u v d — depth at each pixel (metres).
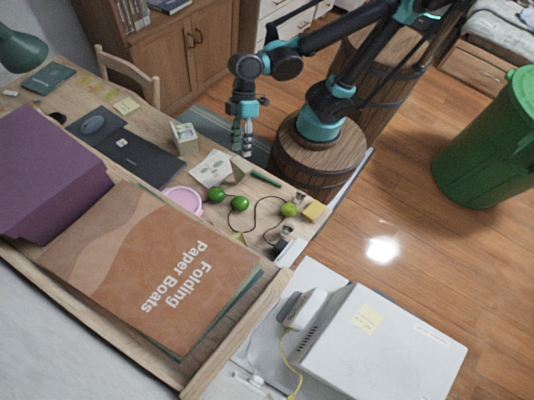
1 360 0.174
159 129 1.169
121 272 0.395
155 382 0.324
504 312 1.777
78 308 0.345
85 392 0.205
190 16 1.581
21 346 0.207
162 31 1.496
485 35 2.253
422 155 2.249
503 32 2.196
